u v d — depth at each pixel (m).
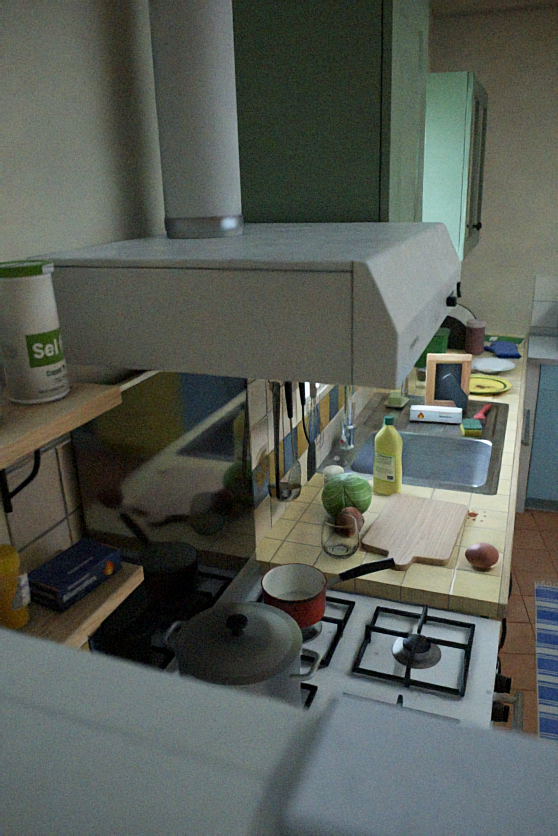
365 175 1.214
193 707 0.253
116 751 0.234
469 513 1.779
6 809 0.212
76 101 0.862
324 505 1.755
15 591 0.721
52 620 0.753
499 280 3.692
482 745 0.217
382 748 0.218
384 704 0.237
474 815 0.192
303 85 1.197
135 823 0.206
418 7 1.308
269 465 1.669
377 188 1.214
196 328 0.748
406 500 1.822
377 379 0.692
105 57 0.908
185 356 0.766
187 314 0.746
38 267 0.672
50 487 0.878
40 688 0.265
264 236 0.974
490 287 3.723
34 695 0.261
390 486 1.880
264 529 1.680
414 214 1.511
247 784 0.219
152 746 0.236
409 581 1.490
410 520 1.715
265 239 0.923
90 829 0.204
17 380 0.702
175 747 0.235
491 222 3.602
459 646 1.281
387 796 0.200
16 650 0.287
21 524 0.832
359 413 2.551
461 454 2.303
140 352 0.787
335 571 1.538
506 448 2.195
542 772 0.206
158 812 0.210
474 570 1.522
